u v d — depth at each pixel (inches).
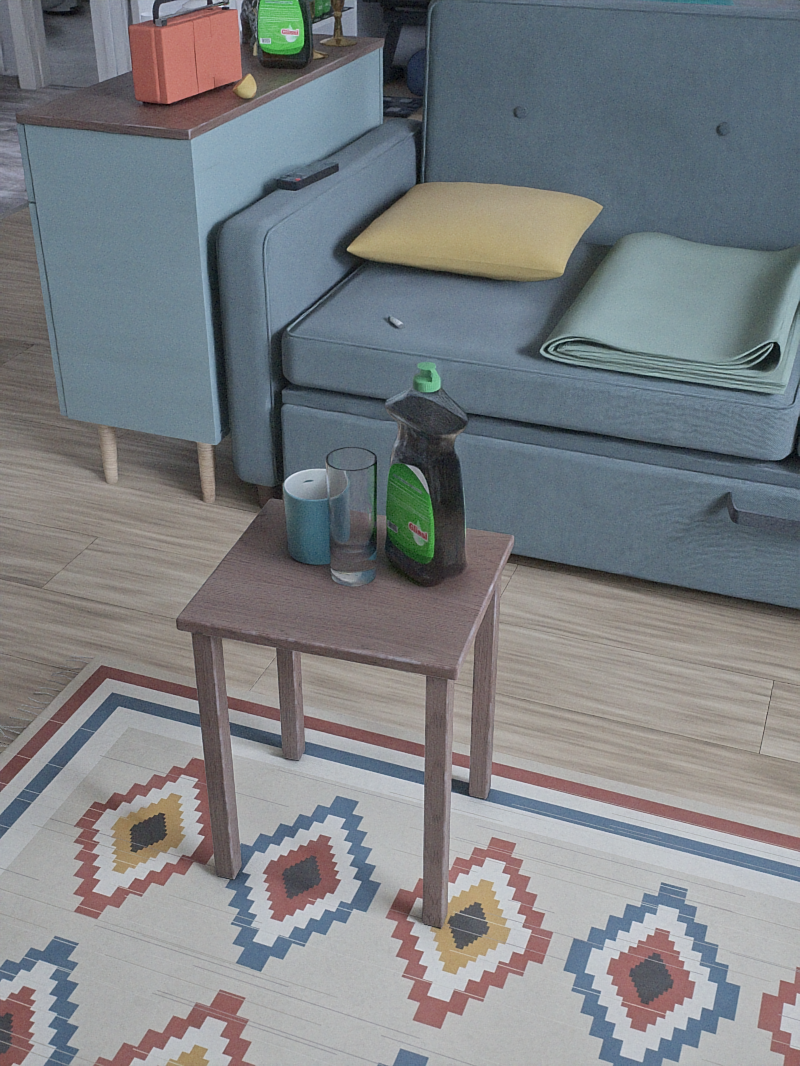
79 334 96.05
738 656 84.13
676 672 82.64
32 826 70.32
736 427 80.05
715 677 82.19
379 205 104.65
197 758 75.14
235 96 92.79
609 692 80.85
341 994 60.68
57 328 96.53
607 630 86.66
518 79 103.77
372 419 90.24
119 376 96.65
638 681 81.82
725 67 98.05
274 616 58.19
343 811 71.32
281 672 71.65
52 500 102.06
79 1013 59.76
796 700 80.15
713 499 83.27
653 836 69.66
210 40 92.03
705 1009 59.95
